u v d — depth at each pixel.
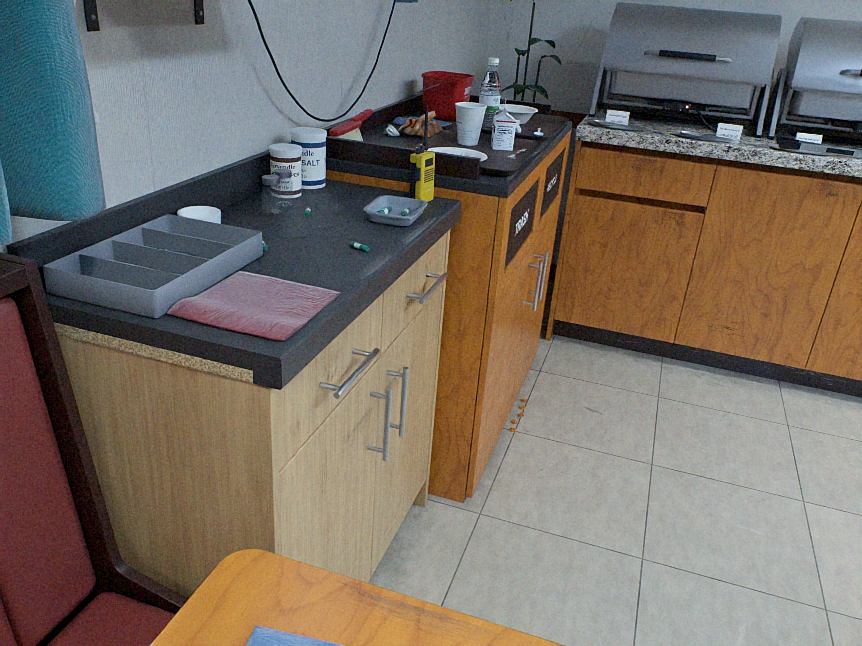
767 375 2.945
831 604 1.865
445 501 2.124
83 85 0.920
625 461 2.365
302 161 1.684
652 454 2.411
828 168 2.498
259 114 1.635
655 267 2.848
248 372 1.000
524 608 1.783
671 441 2.489
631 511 2.141
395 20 2.274
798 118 2.890
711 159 2.672
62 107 0.889
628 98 3.063
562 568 1.914
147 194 1.321
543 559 1.939
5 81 0.870
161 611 1.150
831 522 2.159
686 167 2.665
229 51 1.480
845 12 2.885
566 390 2.751
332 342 1.188
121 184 1.260
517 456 2.349
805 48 2.582
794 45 2.744
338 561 1.446
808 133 2.887
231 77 1.505
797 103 2.676
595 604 1.810
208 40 1.409
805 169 2.522
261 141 1.666
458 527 2.028
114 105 1.207
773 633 1.767
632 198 2.820
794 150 2.563
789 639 1.754
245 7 1.503
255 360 0.988
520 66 3.364
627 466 2.341
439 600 1.787
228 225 1.304
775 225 2.646
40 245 1.090
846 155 2.510
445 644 0.769
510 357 2.280
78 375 1.118
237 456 1.076
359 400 1.372
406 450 1.775
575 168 2.794
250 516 1.118
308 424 1.162
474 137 2.054
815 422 2.666
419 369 1.739
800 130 2.977
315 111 1.888
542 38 3.285
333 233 1.440
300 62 1.763
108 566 1.181
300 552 1.240
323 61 1.875
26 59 0.857
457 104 2.058
